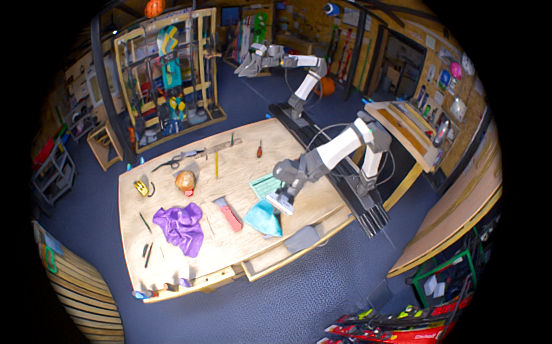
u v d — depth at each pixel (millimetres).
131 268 556
